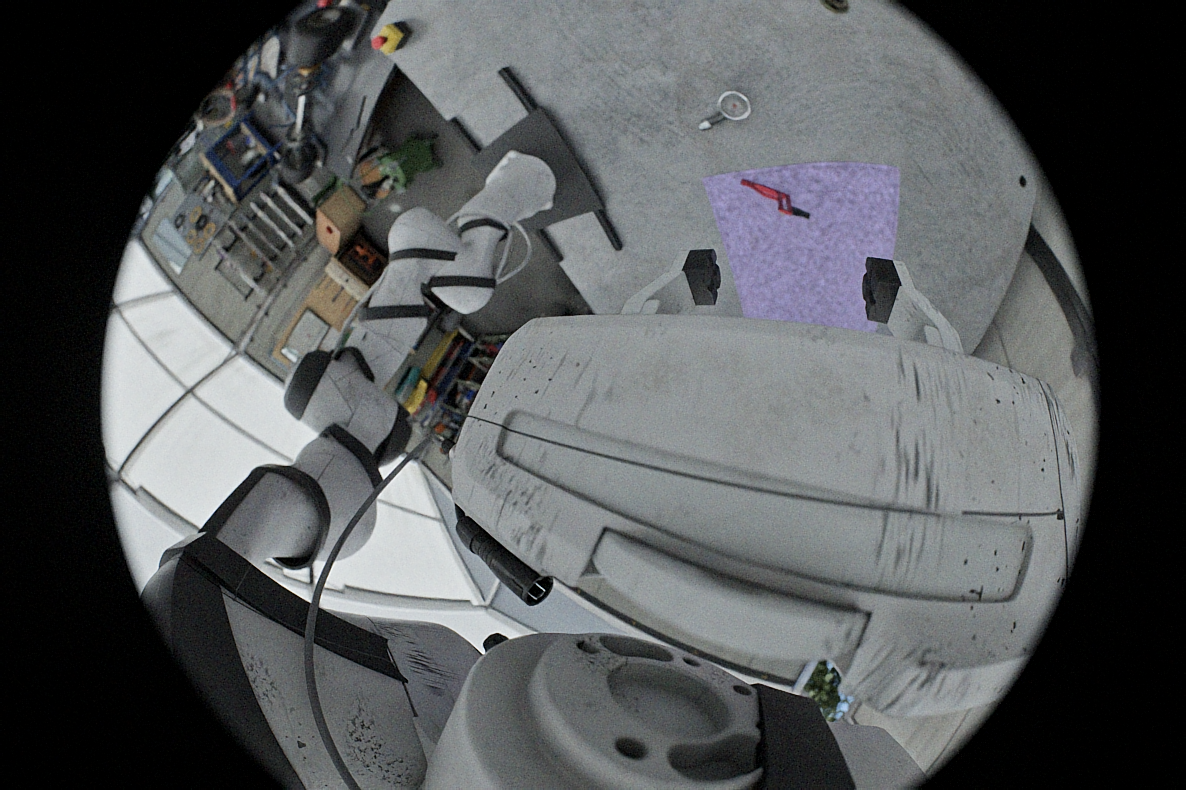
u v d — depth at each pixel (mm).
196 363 724
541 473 70
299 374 216
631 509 55
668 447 55
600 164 492
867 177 240
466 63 265
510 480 70
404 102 814
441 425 3650
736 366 56
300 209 1569
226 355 1263
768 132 285
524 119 397
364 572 1482
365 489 206
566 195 579
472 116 414
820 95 168
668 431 57
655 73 260
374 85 422
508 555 75
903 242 286
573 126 414
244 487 75
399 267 364
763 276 582
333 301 2338
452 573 2371
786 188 364
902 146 141
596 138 431
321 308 2345
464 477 80
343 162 885
